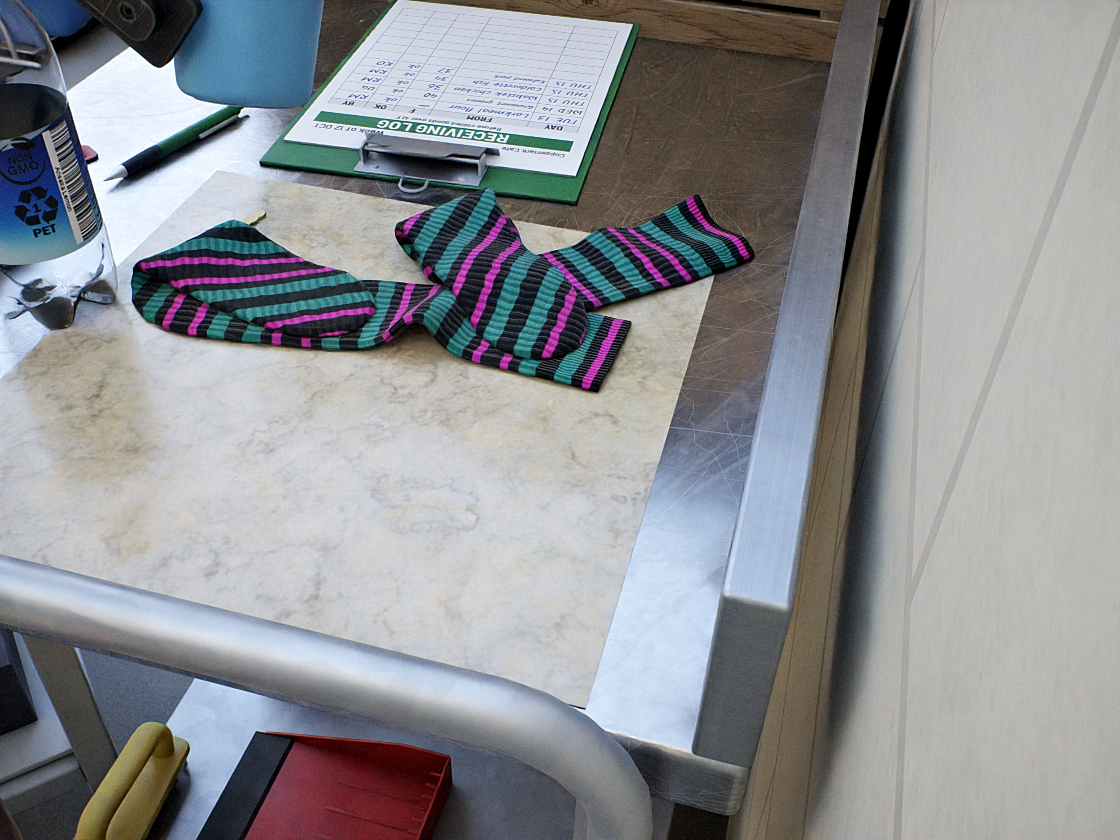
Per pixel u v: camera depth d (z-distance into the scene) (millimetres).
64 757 1184
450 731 392
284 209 747
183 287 654
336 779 1123
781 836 600
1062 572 182
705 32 1021
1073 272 214
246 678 406
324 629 486
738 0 1095
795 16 992
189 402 596
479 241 694
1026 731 185
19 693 1164
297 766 1132
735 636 391
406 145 787
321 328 633
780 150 833
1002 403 256
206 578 506
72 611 417
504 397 607
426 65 914
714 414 603
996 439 254
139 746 1055
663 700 465
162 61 405
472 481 558
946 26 585
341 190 769
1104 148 210
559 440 583
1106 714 149
